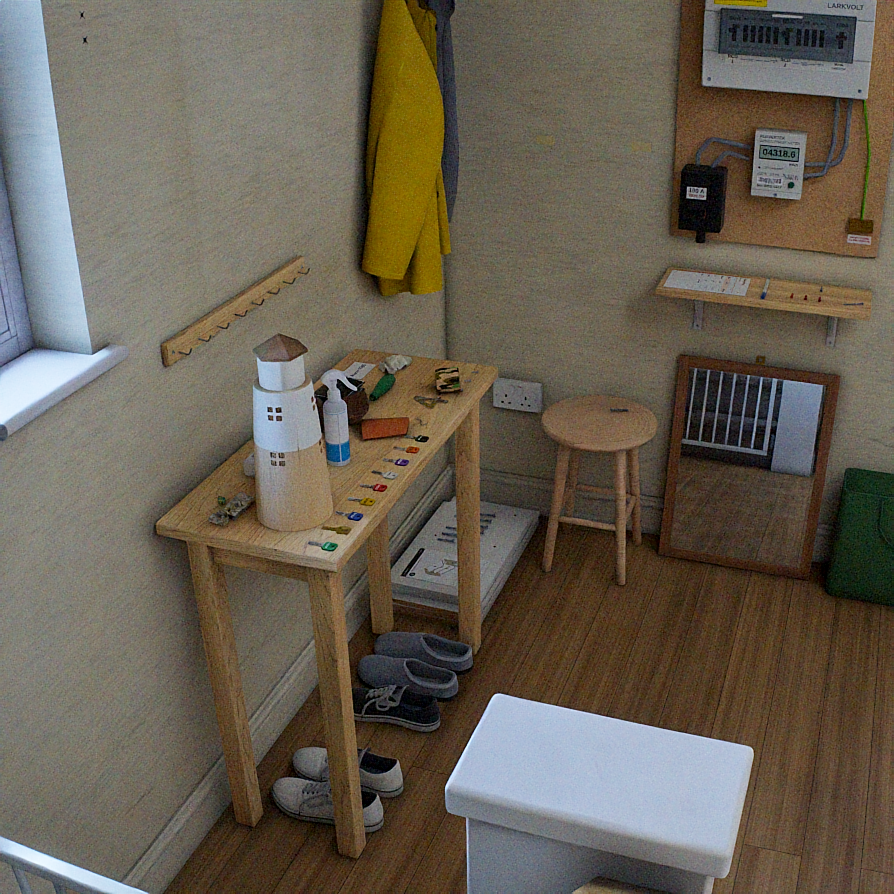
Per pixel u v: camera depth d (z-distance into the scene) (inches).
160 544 78.34
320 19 88.16
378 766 94.68
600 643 111.53
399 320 114.56
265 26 80.37
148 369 73.75
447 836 88.94
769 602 116.79
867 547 113.12
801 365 114.49
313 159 91.21
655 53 105.38
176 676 82.91
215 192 78.01
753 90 103.14
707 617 114.83
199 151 75.18
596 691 104.89
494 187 118.04
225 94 76.97
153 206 71.23
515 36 109.61
